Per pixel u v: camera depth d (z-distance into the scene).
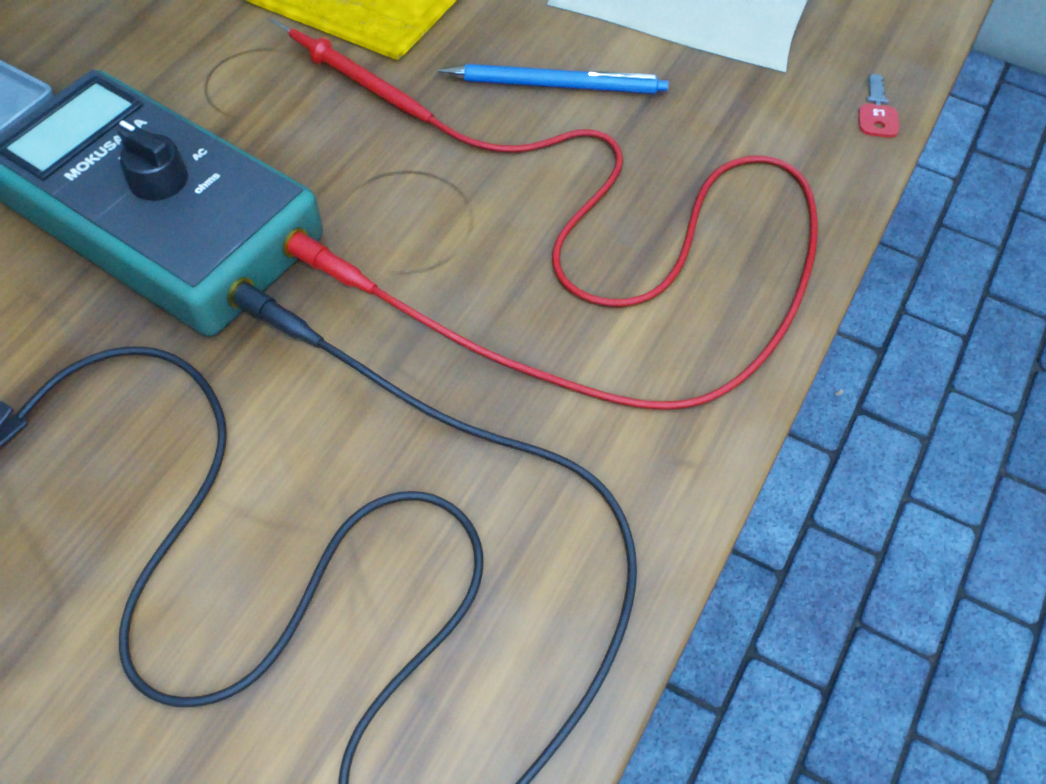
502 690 0.419
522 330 0.518
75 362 0.494
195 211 0.506
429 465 0.475
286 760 0.402
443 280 0.534
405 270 0.538
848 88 0.623
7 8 0.650
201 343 0.510
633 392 0.499
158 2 0.655
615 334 0.518
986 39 1.856
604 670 0.420
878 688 1.227
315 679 0.419
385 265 0.539
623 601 0.441
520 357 0.509
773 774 1.171
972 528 1.352
